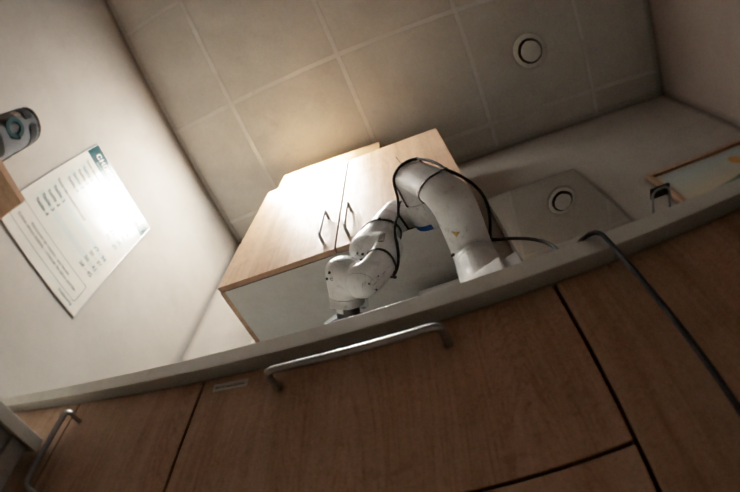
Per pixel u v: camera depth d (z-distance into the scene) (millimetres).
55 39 1276
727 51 1171
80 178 1291
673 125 1513
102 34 1584
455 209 673
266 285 1197
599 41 1708
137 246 1511
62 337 1032
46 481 454
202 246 1974
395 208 949
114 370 1188
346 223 1232
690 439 229
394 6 1696
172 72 1854
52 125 1207
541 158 1762
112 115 1558
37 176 1100
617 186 1342
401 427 368
